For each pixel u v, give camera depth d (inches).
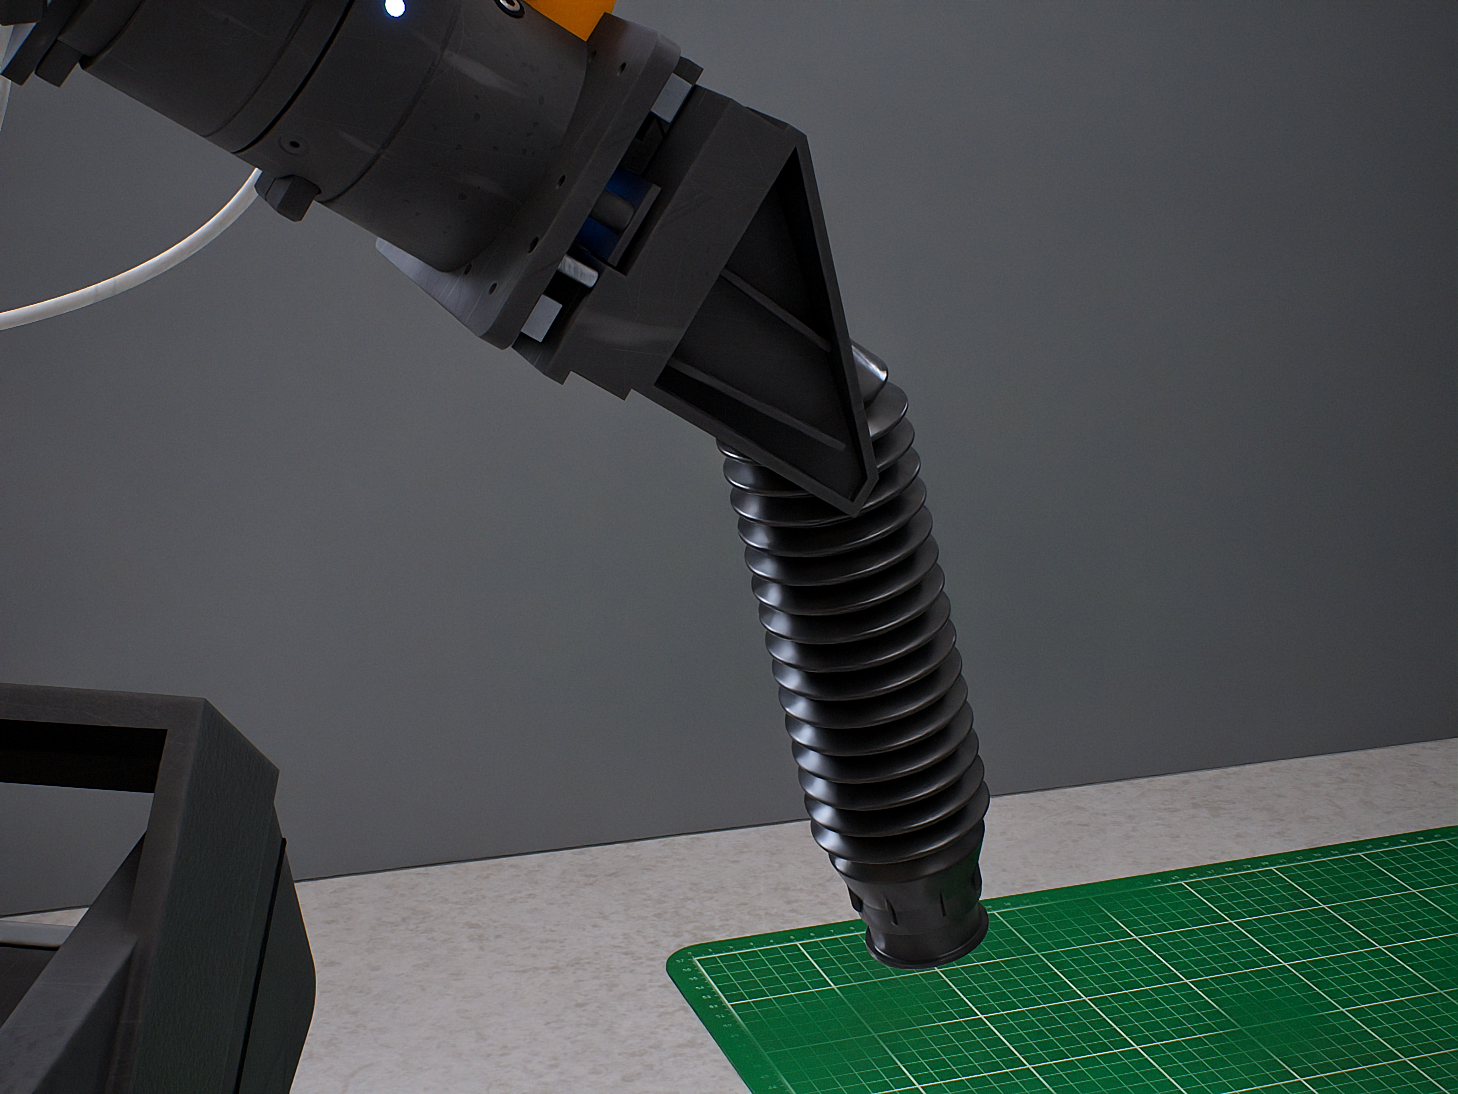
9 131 44.53
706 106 21.06
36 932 9.81
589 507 49.30
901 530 24.08
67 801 47.99
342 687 48.89
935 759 24.69
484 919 47.80
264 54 20.00
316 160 20.73
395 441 47.91
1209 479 52.85
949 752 24.78
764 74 47.99
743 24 47.63
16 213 44.93
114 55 19.99
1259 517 53.41
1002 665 52.66
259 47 19.96
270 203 21.35
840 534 23.63
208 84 20.14
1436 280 53.09
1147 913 47.29
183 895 8.13
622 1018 43.69
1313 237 52.04
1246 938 46.13
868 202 49.23
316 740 49.03
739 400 22.25
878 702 24.46
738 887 49.06
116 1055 7.81
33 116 44.57
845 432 22.99
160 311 46.08
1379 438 53.71
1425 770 54.39
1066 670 53.10
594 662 50.17
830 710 24.58
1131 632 53.29
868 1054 42.04
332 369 47.22
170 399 46.54
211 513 47.31
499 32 20.87
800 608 23.97
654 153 21.54
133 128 45.10
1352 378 53.15
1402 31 51.38
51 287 45.43
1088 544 52.47
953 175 49.56
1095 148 50.22
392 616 48.79
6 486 46.14
